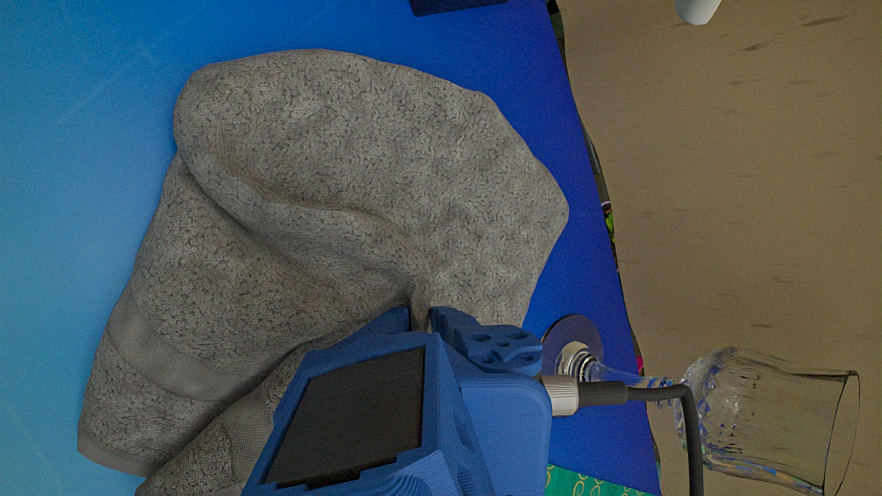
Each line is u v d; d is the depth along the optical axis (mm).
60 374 155
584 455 324
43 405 152
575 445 318
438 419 68
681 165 279
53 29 150
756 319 267
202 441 165
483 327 139
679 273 301
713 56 230
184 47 178
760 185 245
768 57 209
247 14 192
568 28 300
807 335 244
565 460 312
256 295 160
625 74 274
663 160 287
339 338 194
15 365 146
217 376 168
